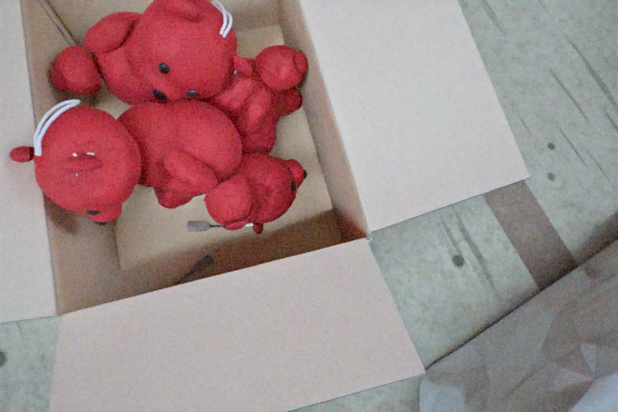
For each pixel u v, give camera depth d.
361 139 0.367
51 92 0.429
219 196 0.393
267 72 0.429
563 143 0.539
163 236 0.506
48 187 0.336
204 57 0.376
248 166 0.432
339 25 0.390
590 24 0.581
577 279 0.473
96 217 0.363
